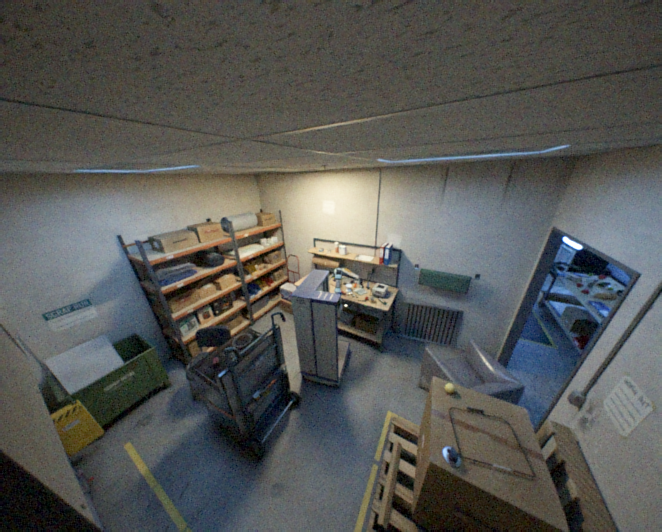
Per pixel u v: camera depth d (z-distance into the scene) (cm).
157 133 55.0
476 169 248.6
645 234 121.8
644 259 119.5
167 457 218.8
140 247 238.1
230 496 190.3
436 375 237.2
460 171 257.0
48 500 14.0
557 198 223.5
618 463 111.5
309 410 258.6
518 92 34.2
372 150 104.8
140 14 16.3
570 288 346.1
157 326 319.7
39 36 18.3
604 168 166.4
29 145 65.4
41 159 99.1
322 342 255.0
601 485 118.3
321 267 431.1
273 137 66.0
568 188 212.3
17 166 128.3
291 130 56.7
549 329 377.5
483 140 85.4
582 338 319.0
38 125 44.4
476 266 286.4
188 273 298.3
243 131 56.0
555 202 225.4
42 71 23.9
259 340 210.8
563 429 145.7
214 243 315.2
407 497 176.7
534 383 282.5
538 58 24.5
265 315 442.5
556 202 225.0
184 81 27.3
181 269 288.7
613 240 143.7
